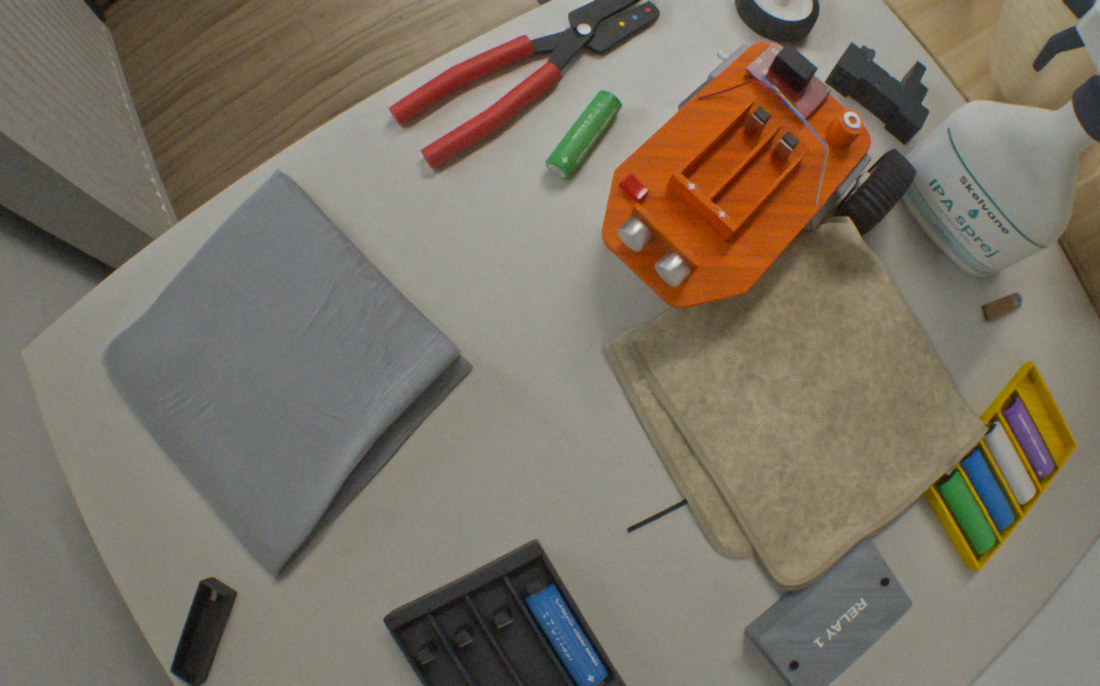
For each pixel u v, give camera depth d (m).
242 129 1.291
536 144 0.441
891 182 0.369
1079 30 0.227
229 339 0.403
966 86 0.461
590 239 0.428
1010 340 0.417
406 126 0.443
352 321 0.405
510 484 0.396
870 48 0.465
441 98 0.440
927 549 0.387
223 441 0.389
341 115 0.445
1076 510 0.389
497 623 0.347
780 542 0.381
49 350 0.409
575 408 0.406
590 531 0.391
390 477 0.396
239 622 0.374
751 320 0.409
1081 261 0.425
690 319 0.406
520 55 0.444
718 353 0.405
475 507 0.393
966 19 0.477
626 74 0.453
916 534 0.389
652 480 0.397
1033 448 0.380
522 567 0.373
